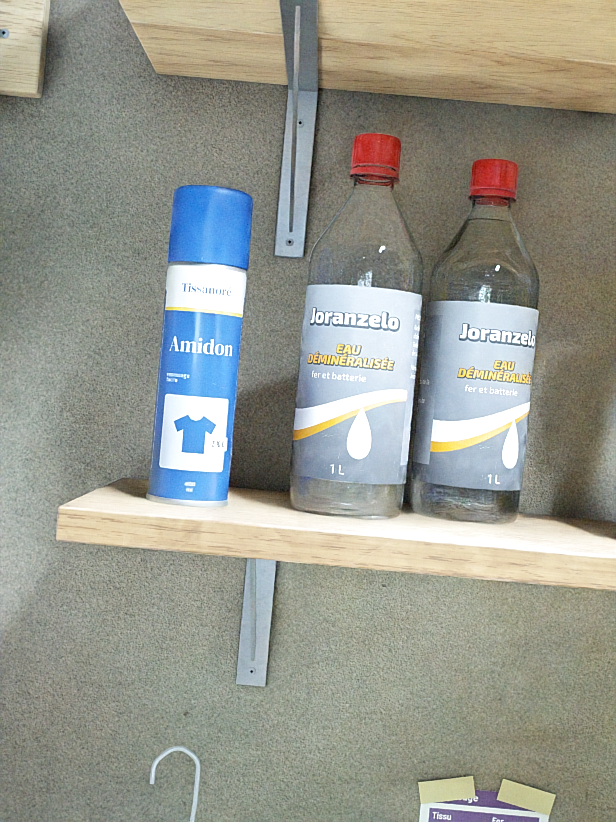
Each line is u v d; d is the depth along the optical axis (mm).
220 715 906
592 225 896
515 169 812
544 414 899
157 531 682
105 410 902
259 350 900
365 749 905
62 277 900
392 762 905
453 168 896
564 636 902
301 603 903
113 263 899
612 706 903
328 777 906
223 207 738
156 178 898
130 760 907
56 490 903
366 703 905
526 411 805
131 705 906
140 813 908
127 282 899
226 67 858
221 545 682
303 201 893
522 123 895
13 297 900
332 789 906
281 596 903
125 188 898
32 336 901
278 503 808
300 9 696
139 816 908
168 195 898
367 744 905
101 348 901
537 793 903
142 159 897
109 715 906
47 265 900
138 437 902
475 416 784
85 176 898
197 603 904
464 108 895
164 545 683
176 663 905
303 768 906
